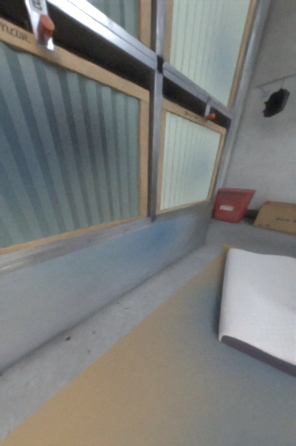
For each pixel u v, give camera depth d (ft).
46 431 0.975
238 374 1.255
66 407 1.075
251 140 4.838
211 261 2.843
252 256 2.660
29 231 1.082
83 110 1.024
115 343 1.477
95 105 1.063
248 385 1.190
